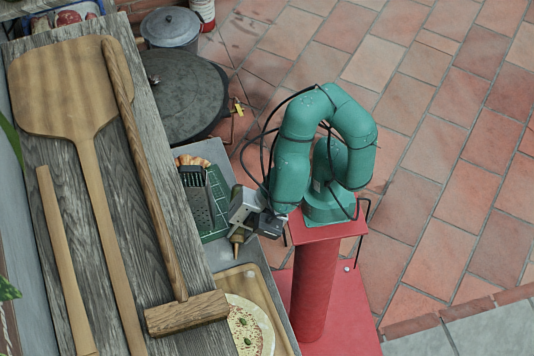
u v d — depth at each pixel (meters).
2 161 1.203
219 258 1.891
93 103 1.452
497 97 3.225
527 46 3.367
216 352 1.247
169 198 1.371
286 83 3.239
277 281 2.820
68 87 1.471
